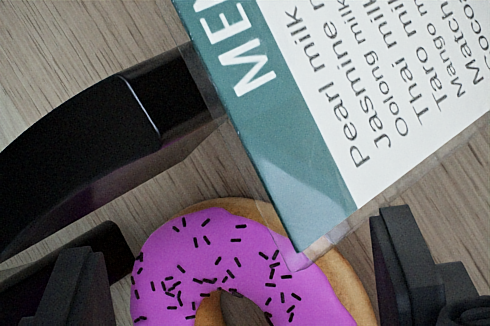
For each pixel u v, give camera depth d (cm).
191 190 45.6
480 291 39.6
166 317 44.0
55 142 31.9
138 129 30.0
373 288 42.2
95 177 31.5
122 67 45.4
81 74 46.8
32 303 42.0
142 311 44.6
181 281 42.7
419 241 18.6
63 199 32.6
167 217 46.9
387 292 18.7
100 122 30.7
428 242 40.1
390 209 20.3
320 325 39.8
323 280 39.7
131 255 46.0
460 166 38.3
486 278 39.2
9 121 50.3
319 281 39.7
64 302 18.2
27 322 19.7
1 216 34.4
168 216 46.8
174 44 43.5
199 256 41.6
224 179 44.4
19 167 33.2
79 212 37.4
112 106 30.2
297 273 39.8
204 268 41.7
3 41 48.8
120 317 50.7
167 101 30.3
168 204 46.6
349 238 42.0
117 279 45.4
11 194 33.8
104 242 45.2
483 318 16.5
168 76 30.7
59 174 32.3
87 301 18.6
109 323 20.4
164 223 47.1
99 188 35.5
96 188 34.9
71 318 17.8
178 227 42.3
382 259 18.8
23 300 41.7
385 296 19.2
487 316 16.5
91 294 19.0
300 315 39.9
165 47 43.8
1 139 51.1
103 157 31.1
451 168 38.5
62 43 46.8
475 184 38.2
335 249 41.1
